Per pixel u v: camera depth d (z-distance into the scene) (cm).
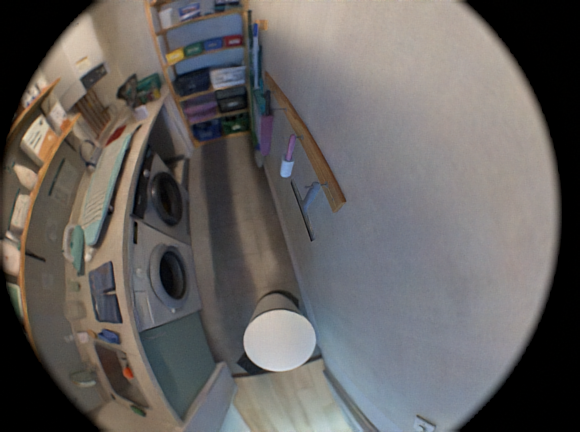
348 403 46.1
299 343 57.6
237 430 42.9
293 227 111.3
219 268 133.7
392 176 22.7
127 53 53.3
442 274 14.4
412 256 20.8
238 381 90.0
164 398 23.8
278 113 77.7
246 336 58.4
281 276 134.6
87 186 59.2
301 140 54.3
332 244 54.3
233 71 120.2
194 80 114.8
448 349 9.1
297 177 76.1
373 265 32.7
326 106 35.1
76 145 43.2
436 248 15.8
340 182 40.5
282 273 135.7
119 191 59.1
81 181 52.9
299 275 123.5
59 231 30.8
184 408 29.1
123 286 42.1
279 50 46.8
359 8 9.1
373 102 20.7
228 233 146.9
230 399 63.7
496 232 5.9
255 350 55.3
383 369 25.7
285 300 98.3
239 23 79.9
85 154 54.7
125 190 59.5
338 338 61.9
